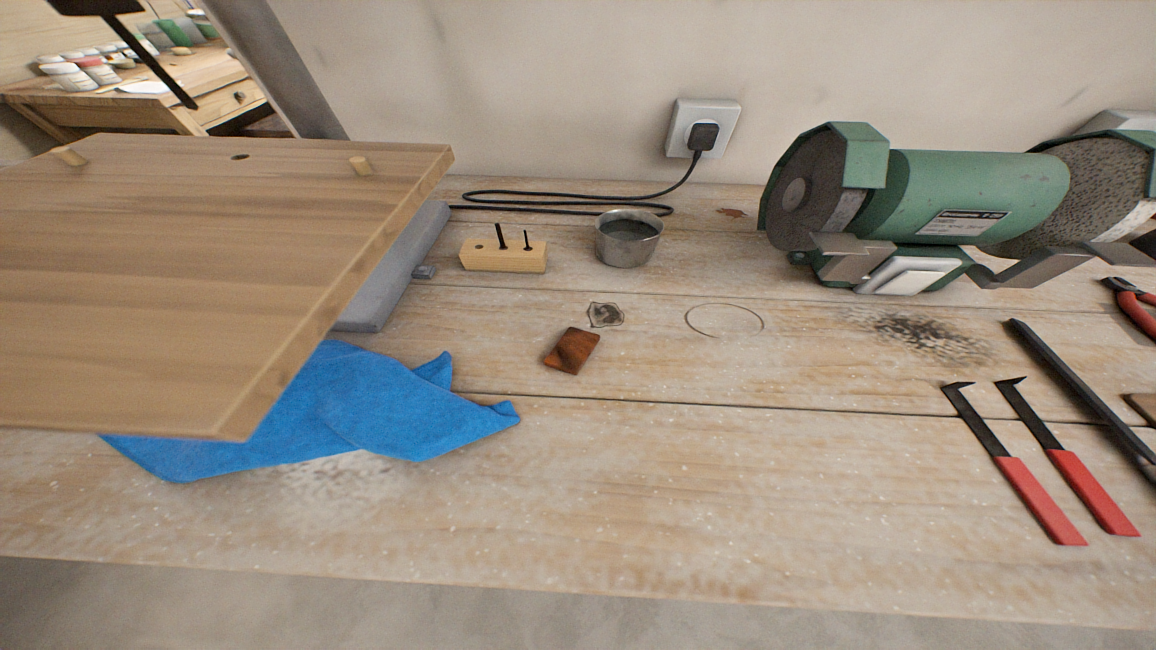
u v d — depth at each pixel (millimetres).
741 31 434
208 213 247
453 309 408
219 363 161
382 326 389
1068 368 352
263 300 189
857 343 379
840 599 232
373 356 335
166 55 1677
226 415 144
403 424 285
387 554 246
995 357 368
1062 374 343
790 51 449
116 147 320
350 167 297
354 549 248
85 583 888
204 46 1815
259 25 300
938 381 348
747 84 486
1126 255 320
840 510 268
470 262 437
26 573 900
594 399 332
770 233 442
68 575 898
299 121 367
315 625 838
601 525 260
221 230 233
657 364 358
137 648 808
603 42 451
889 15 413
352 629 834
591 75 486
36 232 229
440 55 474
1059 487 281
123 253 215
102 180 278
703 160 591
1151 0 390
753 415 321
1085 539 257
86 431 149
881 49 443
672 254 483
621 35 444
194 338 171
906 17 414
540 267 438
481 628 838
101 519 259
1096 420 321
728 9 416
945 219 341
